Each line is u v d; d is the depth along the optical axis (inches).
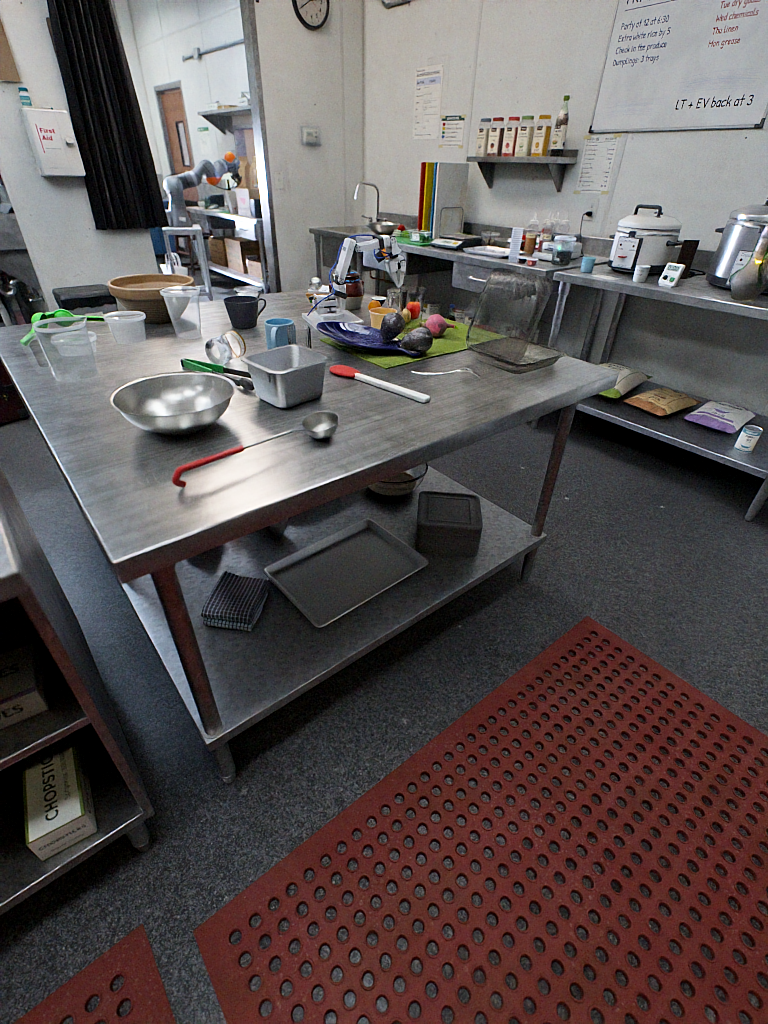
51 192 125.66
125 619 68.57
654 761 53.70
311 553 66.22
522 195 132.52
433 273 166.28
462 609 71.53
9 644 38.91
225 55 214.20
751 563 81.53
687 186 103.94
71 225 131.13
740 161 96.10
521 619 70.20
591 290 127.13
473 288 119.69
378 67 154.21
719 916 42.30
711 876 44.64
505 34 121.53
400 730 55.95
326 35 147.77
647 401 104.53
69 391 47.85
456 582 62.45
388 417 44.59
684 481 102.85
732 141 95.98
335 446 39.75
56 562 77.92
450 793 50.03
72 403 45.53
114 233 137.74
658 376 121.81
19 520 39.99
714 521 91.19
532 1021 36.84
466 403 47.66
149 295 63.77
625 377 111.48
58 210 128.10
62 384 49.29
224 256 244.54
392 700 59.07
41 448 108.31
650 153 106.95
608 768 52.51
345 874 44.13
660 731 56.20
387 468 38.65
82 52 114.37
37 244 128.62
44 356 56.07
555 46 113.95
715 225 102.58
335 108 158.84
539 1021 36.85
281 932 40.69
